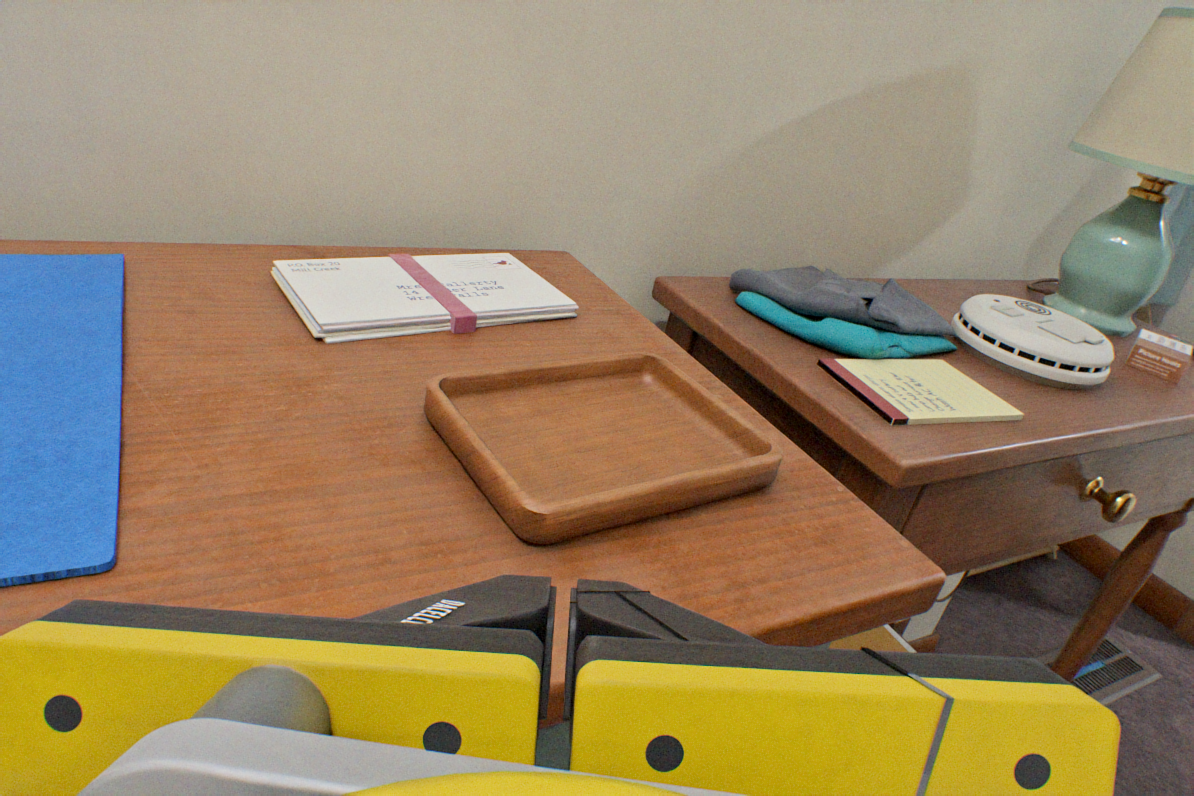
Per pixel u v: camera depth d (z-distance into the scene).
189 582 0.249
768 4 0.631
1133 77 0.715
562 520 0.292
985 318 0.644
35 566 0.238
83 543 0.250
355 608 0.253
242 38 0.481
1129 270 0.759
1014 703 0.059
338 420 0.349
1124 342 0.779
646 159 0.653
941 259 0.892
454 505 0.311
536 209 0.630
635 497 0.309
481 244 0.624
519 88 0.574
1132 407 0.617
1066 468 0.607
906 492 0.512
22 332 0.354
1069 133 0.884
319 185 0.545
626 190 0.659
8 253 0.435
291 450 0.322
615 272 0.696
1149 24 0.853
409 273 0.491
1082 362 0.611
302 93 0.511
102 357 0.347
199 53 0.474
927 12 0.707
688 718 0.059
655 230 0.693
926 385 0.562
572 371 0.401
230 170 0.515
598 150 0.629
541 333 0.474
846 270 0.829
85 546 0.249
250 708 0.051
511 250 0.601
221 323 0.409
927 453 0.477
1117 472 0.658
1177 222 1.364
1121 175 0.971
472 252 0.580
